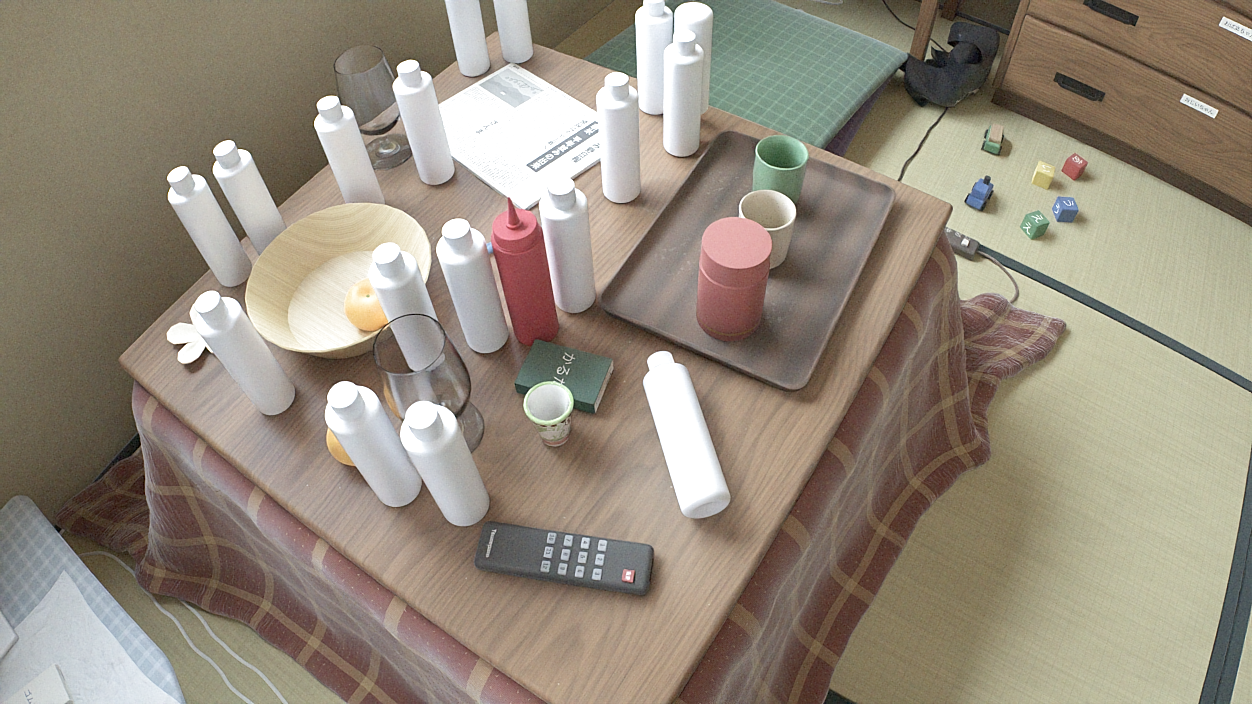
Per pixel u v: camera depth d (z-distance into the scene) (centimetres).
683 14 95.2
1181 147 148.4
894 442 110.4
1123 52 143.7
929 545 114.6
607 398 84.8
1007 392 129.5
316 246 95.1
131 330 118.9
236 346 73.6
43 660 84.8
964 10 197.9
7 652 85.0
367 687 101.7
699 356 87.7
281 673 105.1
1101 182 159.7
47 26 83.5
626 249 96.9
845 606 107.4
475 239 76.8
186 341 90.1
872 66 162.3
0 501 105.8
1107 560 111.4
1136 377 130.4
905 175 160.2
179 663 105.3
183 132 111.5
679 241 96.8
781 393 84.7
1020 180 159.6
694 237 97.1
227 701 102.4
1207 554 110.4
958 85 163.4
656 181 103.7
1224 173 145.5
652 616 71.3
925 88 167.4
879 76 161.5
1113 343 134.8
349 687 101.8
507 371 87.1
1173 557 110.7
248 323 74.6
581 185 103.6
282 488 79.3
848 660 105.4
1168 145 150.2
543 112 111.6
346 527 76.8
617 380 86.1
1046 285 143.1
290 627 106.3
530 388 83.6
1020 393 129.3
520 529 74.6
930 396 113.2
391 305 76.0
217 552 106.9
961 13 198.2
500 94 114.4
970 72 160.1
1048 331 133.6
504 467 80.4
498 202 102.2
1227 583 107.5
